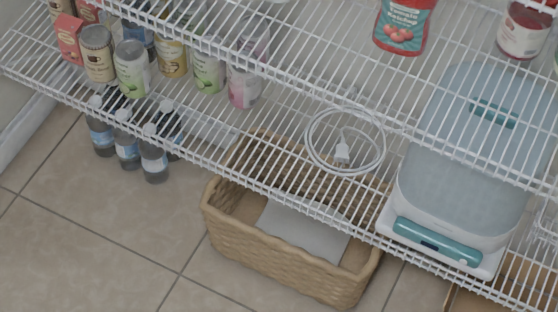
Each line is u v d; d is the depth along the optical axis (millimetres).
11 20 1902
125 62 1608
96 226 2044
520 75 1499
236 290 1971
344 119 1851
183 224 2056
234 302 1958
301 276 1876
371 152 1901
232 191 1998
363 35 1610
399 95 1699
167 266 1996
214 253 2019
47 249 2006
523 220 1832
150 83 1691
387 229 1541
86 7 1699
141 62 1617
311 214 1615
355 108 1713
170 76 1720
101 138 2073
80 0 1700
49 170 2121
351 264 2006
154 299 1951
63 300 1940
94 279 1971
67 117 2207
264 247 1834
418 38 1287
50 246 2010
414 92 1670
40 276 1969
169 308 1941
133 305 1941
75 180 2109
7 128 2063
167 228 2049
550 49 1420
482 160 1243
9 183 2096
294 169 2003
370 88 1725
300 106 1715
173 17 1829
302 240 2008
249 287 1977
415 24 1263
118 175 2121
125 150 2049
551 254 1882
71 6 1727
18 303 1932
